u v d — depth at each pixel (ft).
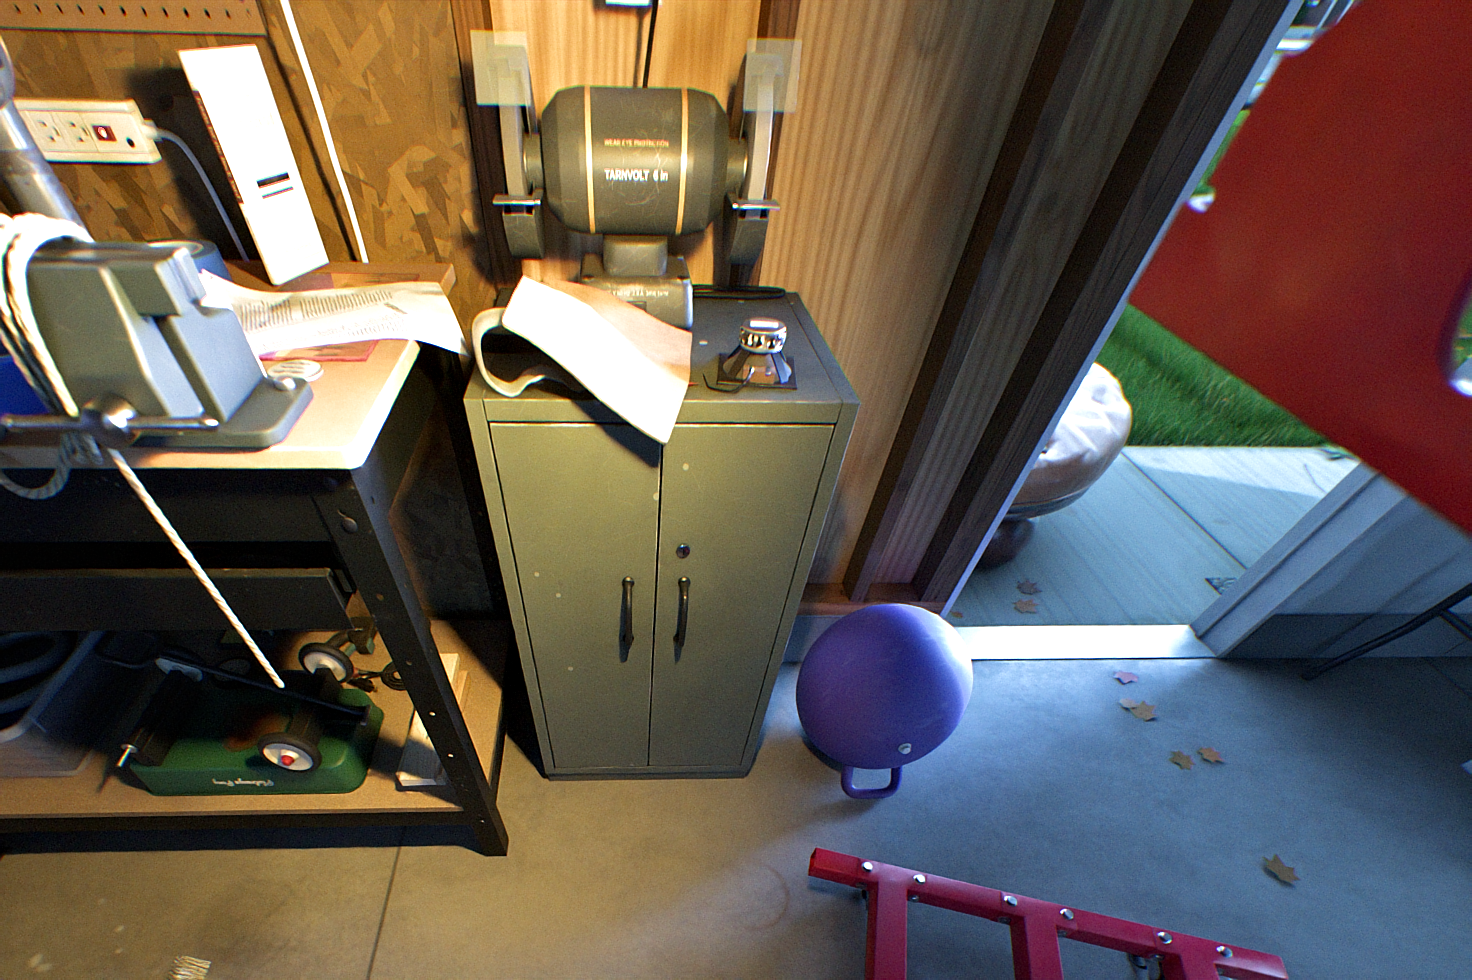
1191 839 4.210
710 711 3.733
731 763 4.236
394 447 2.145
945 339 3.250
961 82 2.582
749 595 2.967
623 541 2.686
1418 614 4.979
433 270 2.646
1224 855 4.137
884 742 3.779
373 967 3.564
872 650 3.623
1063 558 6.254
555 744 3.978
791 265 3.096
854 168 2.797
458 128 2.480
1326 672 5.277
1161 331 9.258
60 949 3.593
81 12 2.171
